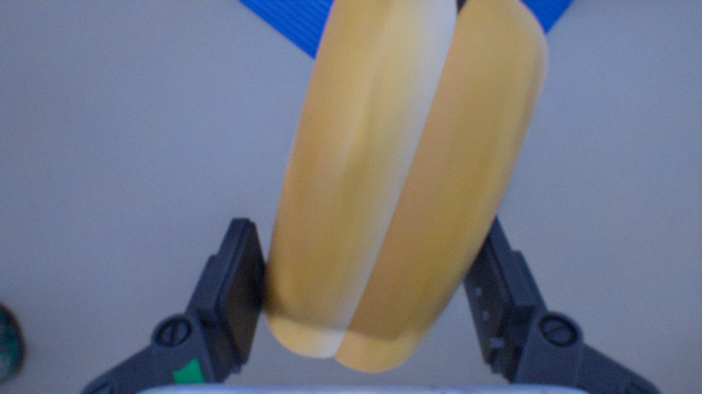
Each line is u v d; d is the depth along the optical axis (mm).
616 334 261
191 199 274
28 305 288
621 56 250
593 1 249
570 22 251
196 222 275
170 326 97
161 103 271
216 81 268
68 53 273
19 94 278
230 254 114
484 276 113
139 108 272
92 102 274
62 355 289
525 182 259
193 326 96
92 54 272
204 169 272
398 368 272
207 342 98
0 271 288
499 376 268
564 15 251
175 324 99
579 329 89
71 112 276
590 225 258
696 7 244
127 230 279
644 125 252
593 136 254
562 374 80
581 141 255
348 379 275
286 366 277
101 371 287
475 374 269
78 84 274
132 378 90
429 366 271
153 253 278
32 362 291
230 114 269
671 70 248
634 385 80
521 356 89
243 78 267
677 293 257
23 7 274
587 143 255
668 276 257
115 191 277
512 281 100
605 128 254
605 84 252
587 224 258
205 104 269
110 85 273
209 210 274
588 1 249
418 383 272
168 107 271
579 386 84
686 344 259
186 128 271
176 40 268
